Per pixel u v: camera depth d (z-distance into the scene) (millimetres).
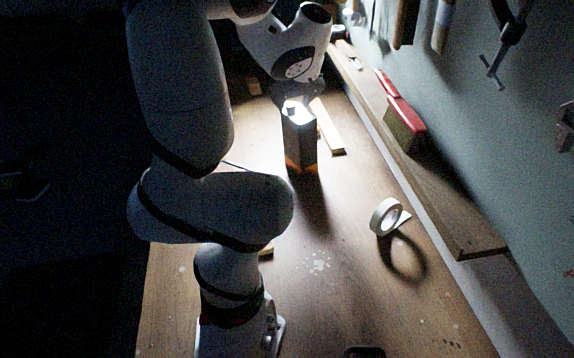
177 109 462
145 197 565
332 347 793
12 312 1925
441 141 831
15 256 2205
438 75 801
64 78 3980
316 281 916
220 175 602
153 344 817
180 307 881
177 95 452
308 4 844
